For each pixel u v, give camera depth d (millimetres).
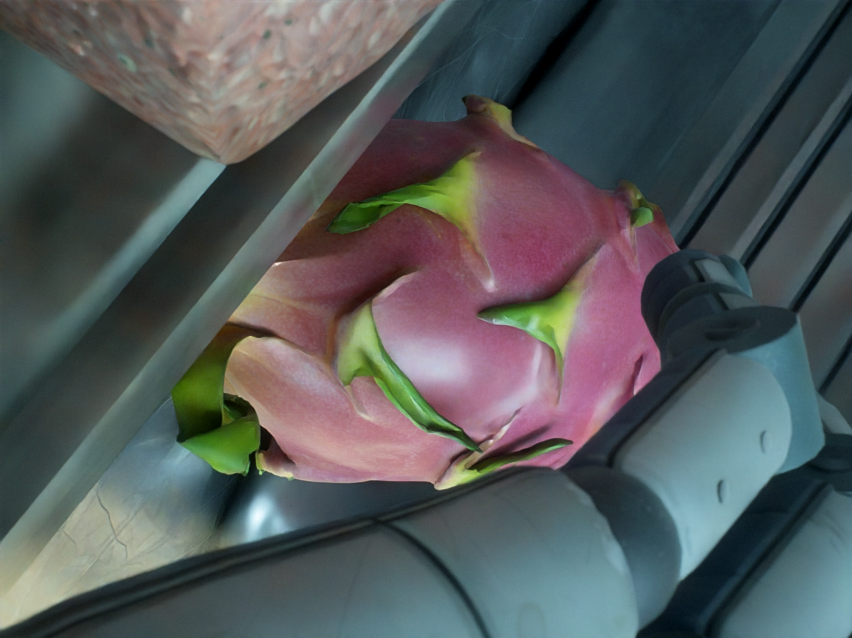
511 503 141
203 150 178
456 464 313
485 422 311
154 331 229
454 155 312
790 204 446
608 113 464
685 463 152
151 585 134
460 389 304
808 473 186
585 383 317
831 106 441
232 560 136
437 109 423
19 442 223
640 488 147
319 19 165
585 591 138
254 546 139
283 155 240
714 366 166
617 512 144
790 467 172
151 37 159
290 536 140
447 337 299
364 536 139
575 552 139
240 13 155
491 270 300
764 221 431
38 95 230
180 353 235
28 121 229
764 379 166
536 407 313
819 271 439
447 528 139
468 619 135
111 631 130
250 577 134
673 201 447
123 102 180
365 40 189
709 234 443
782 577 167
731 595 163
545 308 303
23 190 229
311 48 167
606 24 478
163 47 160
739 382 164
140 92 172
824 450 190
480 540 138
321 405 303
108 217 231
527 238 307
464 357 301
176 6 152
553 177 320
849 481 184
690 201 434
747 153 451
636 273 322
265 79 166
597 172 457
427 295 297
